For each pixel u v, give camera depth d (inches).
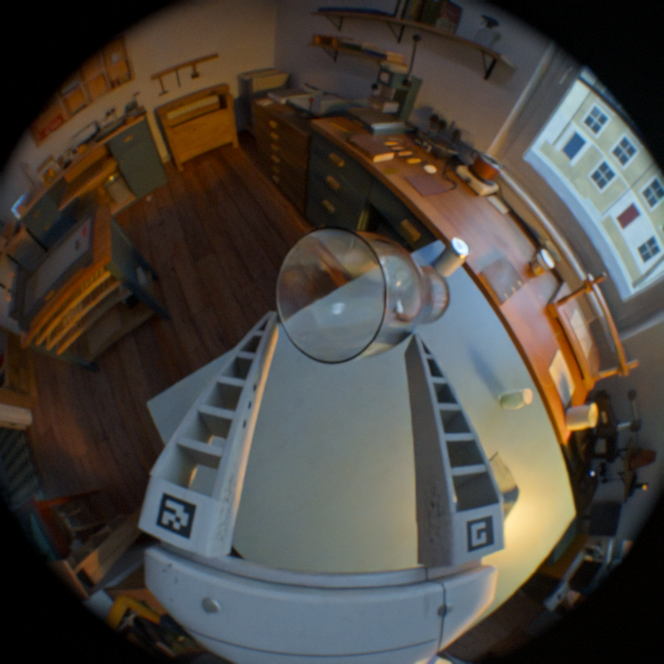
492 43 12.22
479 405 23.28
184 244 65.02
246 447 3.85
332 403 21.83
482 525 2.39
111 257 30.03
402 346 24.27
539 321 28.77
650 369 16.16
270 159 65.29
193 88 52.69
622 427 19.25
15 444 28.21
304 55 46.64
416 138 37.17
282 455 19.88
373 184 37.36
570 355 28.08
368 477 20.03
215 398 3.93
